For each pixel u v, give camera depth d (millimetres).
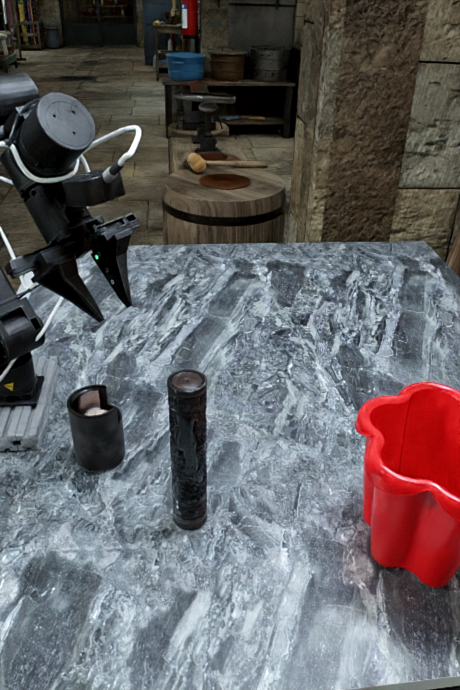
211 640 596
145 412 906
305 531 720
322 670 572
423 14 1424
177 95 3046
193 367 1012
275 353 1056
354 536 715
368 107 1534
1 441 811
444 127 1591
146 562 675
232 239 2120
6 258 3080
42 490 764
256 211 2095
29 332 807
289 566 676
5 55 8889
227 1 5236
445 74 1512
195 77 5195
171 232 2208
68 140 558
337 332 1124
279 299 1231
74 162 617
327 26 1433
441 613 627
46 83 8028
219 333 1110
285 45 5495
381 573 670
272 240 2211
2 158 606
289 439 863
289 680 563
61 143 551
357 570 673
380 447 609
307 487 782
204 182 2230
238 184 2235
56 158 569
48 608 620
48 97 554
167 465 810
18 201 3843
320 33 1489
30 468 797
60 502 748
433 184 1677
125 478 787
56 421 882
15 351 796
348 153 1596
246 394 952
